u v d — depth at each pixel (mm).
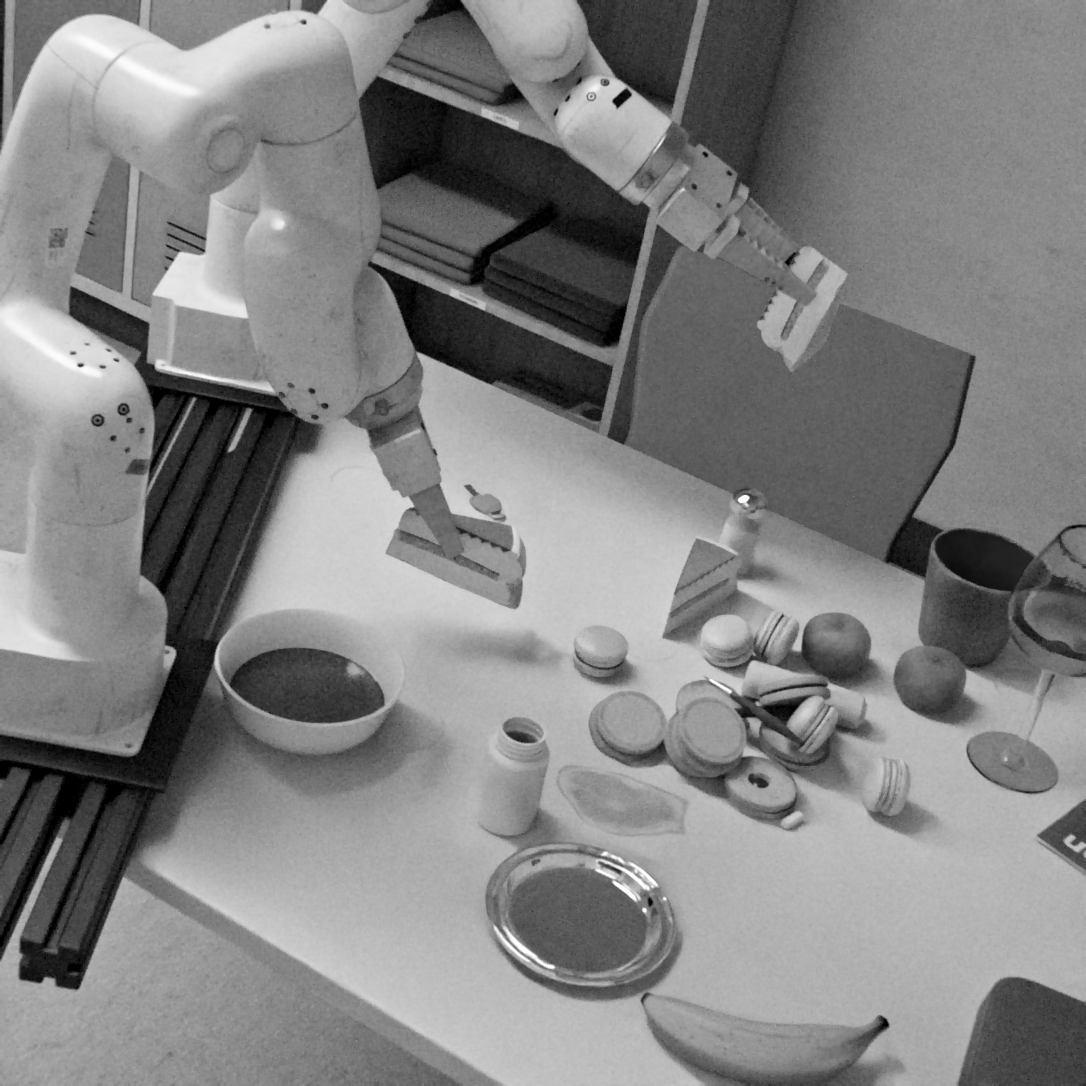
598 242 3131
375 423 1389
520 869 1329
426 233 3059
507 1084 1174
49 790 1265
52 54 1179
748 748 1513
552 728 1489
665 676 1577
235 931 1255
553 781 1433
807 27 2925
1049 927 1395
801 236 3075
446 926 1281
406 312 3521
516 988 1244
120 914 2210
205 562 1528
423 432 1382
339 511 1702
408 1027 1201
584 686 1544
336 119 1195
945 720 1597
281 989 2158
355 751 1420
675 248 2908
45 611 1269
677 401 2247
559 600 1645
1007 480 3059
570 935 1292
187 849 1298
